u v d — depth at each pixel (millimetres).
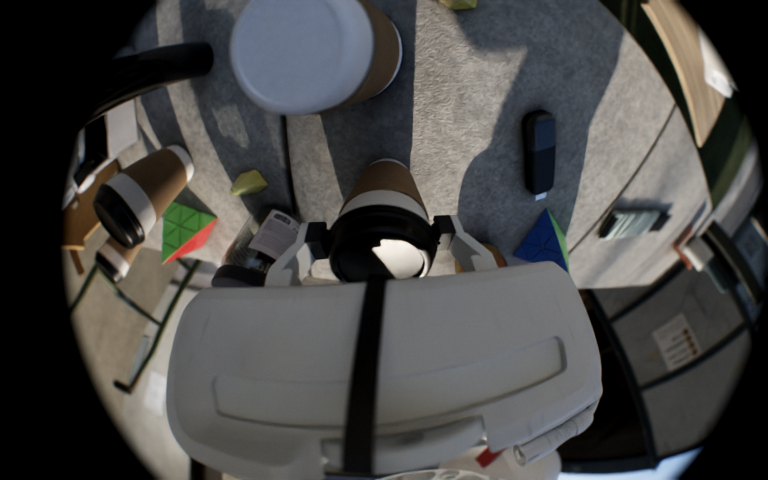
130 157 99
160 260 574
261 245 149
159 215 102
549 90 129
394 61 82
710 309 486
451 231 114
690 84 72
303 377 54
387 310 73
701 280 599
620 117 137
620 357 1110
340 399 53
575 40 94
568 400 53
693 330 580
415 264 113
